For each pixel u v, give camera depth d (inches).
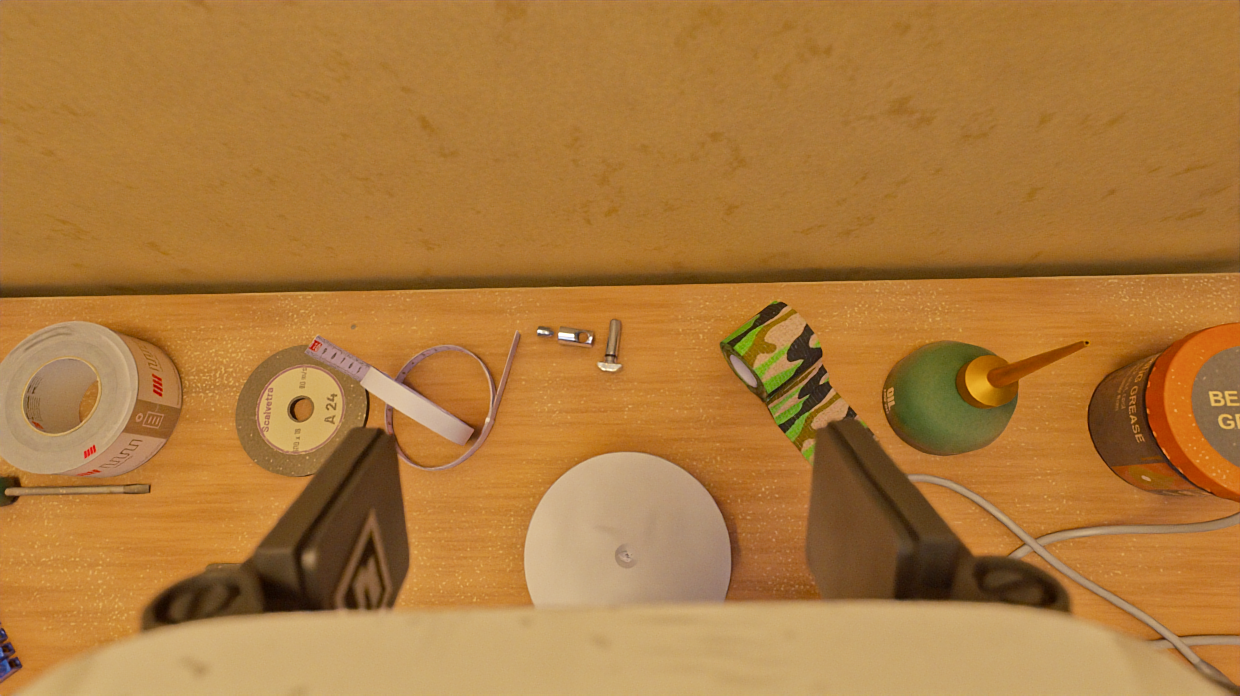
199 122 13.07
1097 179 15.46
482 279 21.71
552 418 20.24
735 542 19.18
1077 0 10.09
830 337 20.40
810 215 17.20
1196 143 14.00
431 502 19.84
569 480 17.14
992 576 3.40
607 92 12.18
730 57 11.27
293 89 12.07
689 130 13.39
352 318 21.27
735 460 19.70
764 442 19.78
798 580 18.87
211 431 20.65
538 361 20.66
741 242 18.88
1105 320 20.12
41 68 11.51
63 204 16.45
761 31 10.67
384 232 18.11
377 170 14.88
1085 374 19.78
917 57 11.31
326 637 2.22
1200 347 16.45
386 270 20.89
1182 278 20.29
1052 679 2.04
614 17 10.36
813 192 15.98
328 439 20.17
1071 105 12.66
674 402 20.17
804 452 19.63
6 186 15.56
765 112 12.81
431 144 13.85
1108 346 19.94
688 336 20.61
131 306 21.72
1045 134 13.62
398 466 4.99
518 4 10.09
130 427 19.05
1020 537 18.52
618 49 11.06
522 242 18.80
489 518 19.66
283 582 3.54
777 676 2.04
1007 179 15.43
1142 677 2.07
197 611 3.28
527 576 16.65
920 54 11.23
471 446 20.16
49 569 19.94
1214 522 16.24
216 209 16.73
